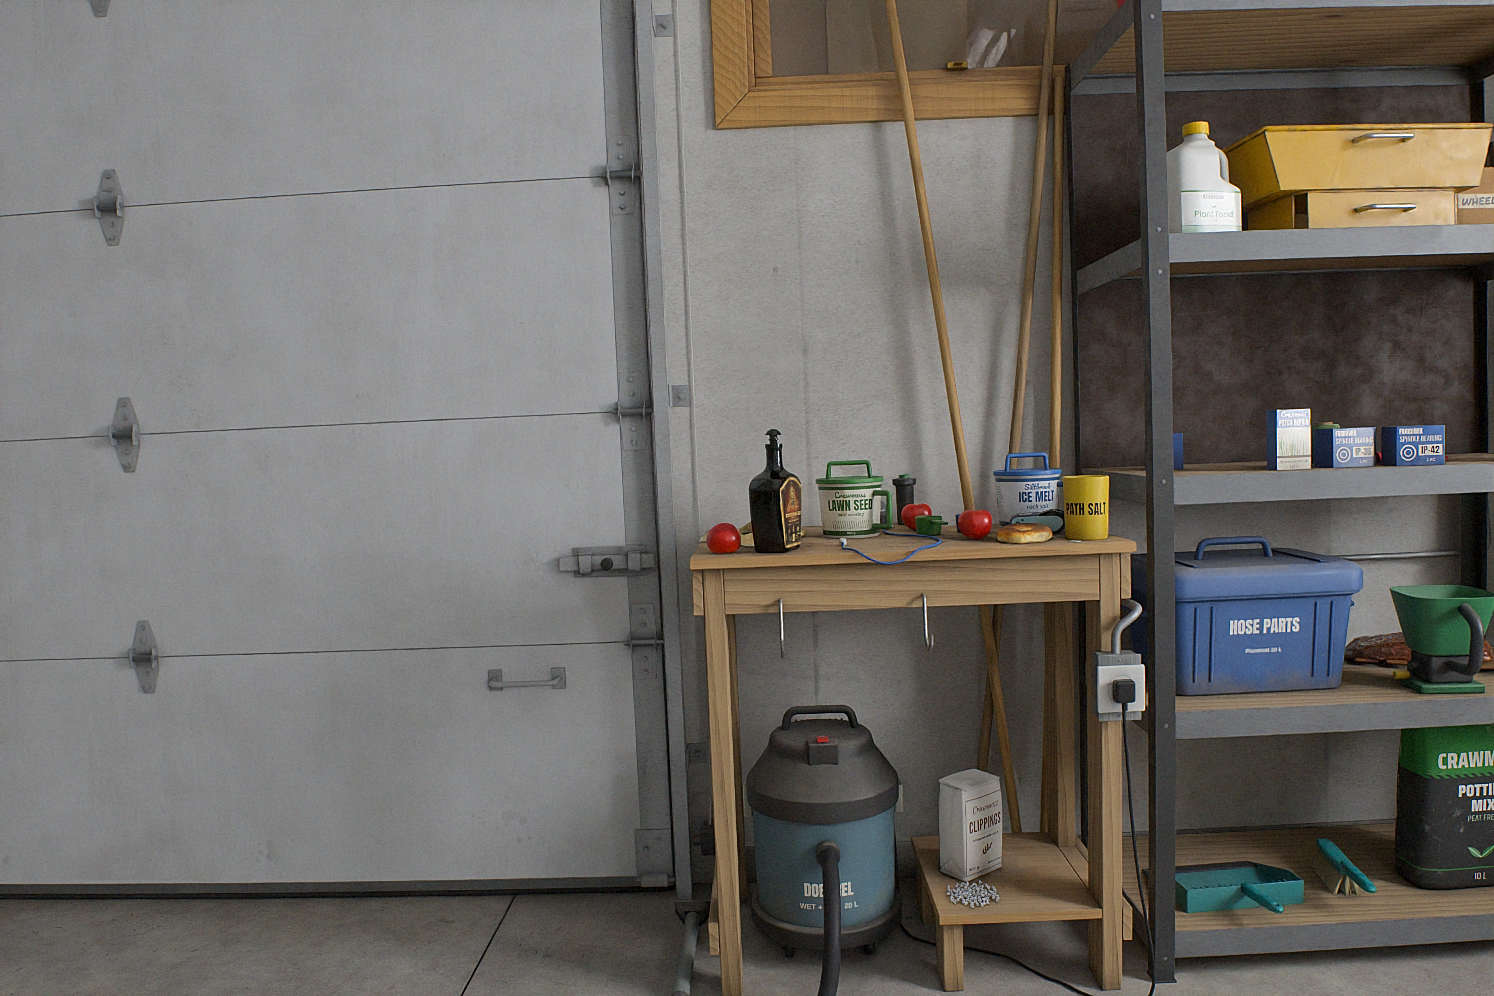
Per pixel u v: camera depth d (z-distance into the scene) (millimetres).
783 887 2076
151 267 2380
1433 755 2024
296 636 2436
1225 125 2289
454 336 2373
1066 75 2287
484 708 2436
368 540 2414
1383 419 2326
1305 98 2280
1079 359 2335
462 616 2422
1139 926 2039
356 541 2415
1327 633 1998
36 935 2317
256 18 2334
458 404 2384
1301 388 2326
